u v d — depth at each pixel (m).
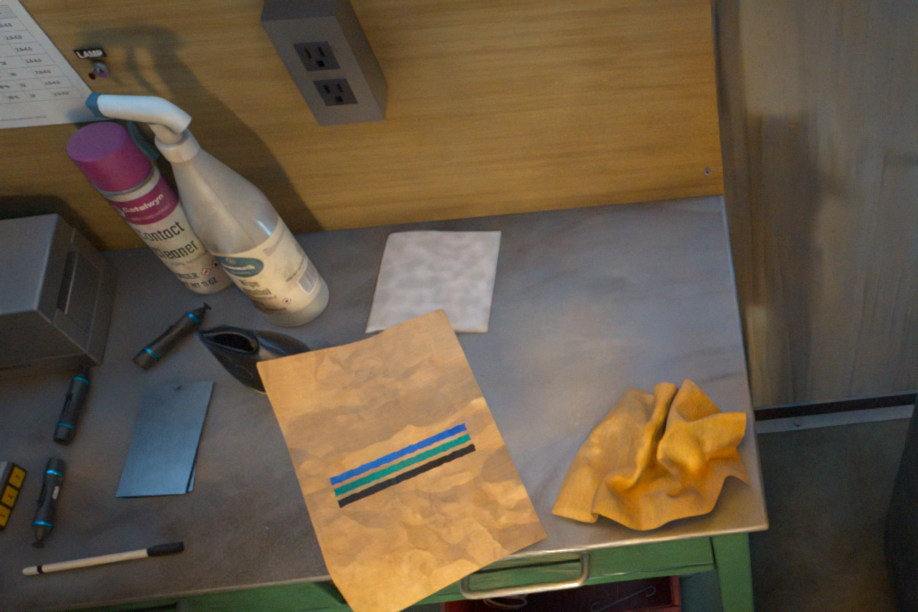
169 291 1.065
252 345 0.956
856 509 1.957
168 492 0.942
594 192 1.106
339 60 0.850
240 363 0.963
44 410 0.992
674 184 1.110
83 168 0.891
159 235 0.973
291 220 1.085
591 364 1.021
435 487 0.949
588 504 0.935
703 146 1.064
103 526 0.930
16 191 0.999
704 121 1.032
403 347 1.025
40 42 0.853
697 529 0.931
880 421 2.056
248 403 0.997
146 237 0.976
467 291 1.059
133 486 0.945
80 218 1.043
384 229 1.108
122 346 1.030
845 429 2.046
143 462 0.958
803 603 1.862
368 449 0.969
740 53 1.204
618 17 0.905
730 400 1.001
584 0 0.885
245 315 1.050
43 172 0.982
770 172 1.397
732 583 1.124
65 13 0.833
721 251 1.095
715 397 1.003
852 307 1.726
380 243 1.099
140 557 0.912
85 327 0.999
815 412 2.049
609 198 1.117
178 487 0.945
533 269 1.082
